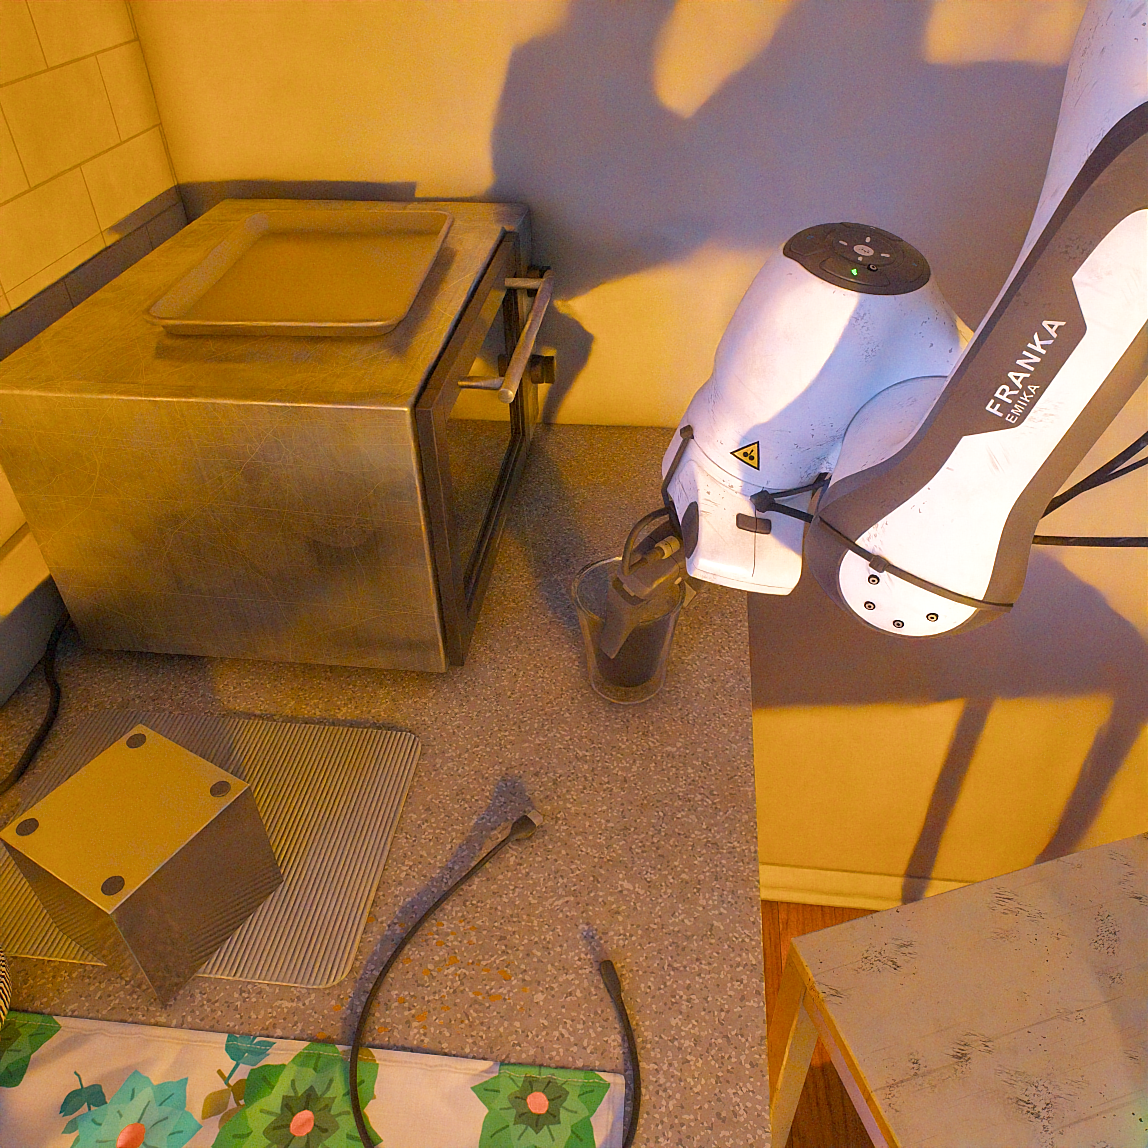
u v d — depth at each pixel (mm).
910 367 474
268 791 683
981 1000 573
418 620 724
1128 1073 538
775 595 1243
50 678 773
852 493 428
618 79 885
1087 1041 552
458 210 932
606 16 854
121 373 653
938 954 597
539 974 572
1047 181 354
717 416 522
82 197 840
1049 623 1218
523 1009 554
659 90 886
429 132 934
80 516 699
